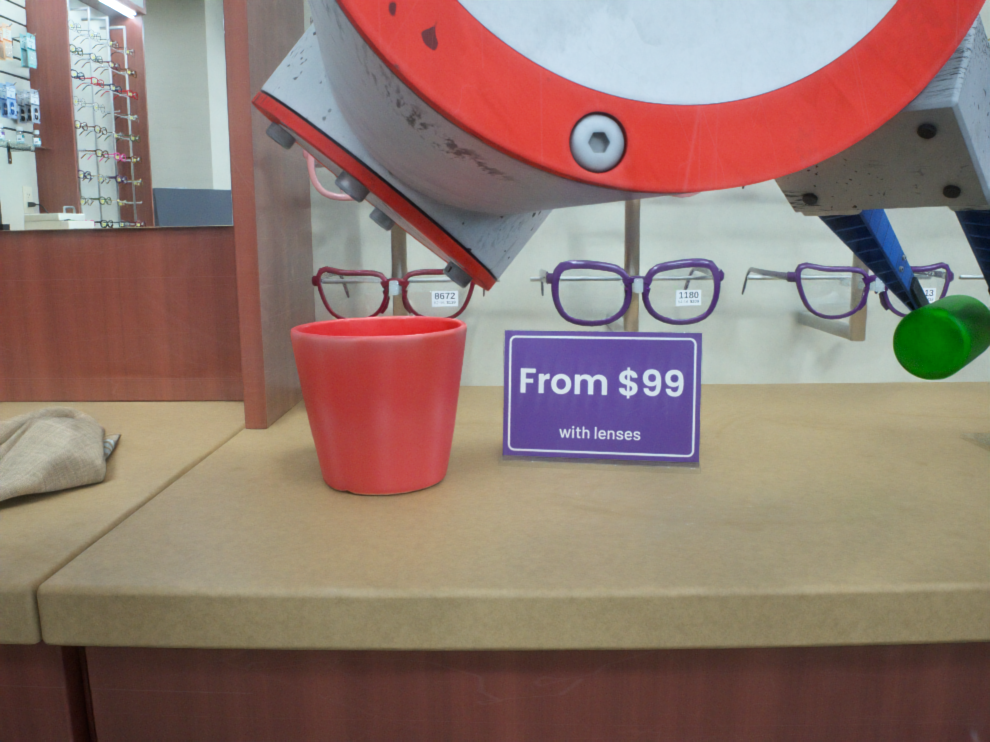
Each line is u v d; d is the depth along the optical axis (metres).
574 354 0.541
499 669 0.387
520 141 0.079
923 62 0.084
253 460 0.559
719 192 0.787
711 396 0.757
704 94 0.081
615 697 0.388
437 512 0.452
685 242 0.795
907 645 0.382
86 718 0.412
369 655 0.387
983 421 0.644
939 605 0.351
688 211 0.791
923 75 0.085
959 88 0.260
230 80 0.604
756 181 0.083
